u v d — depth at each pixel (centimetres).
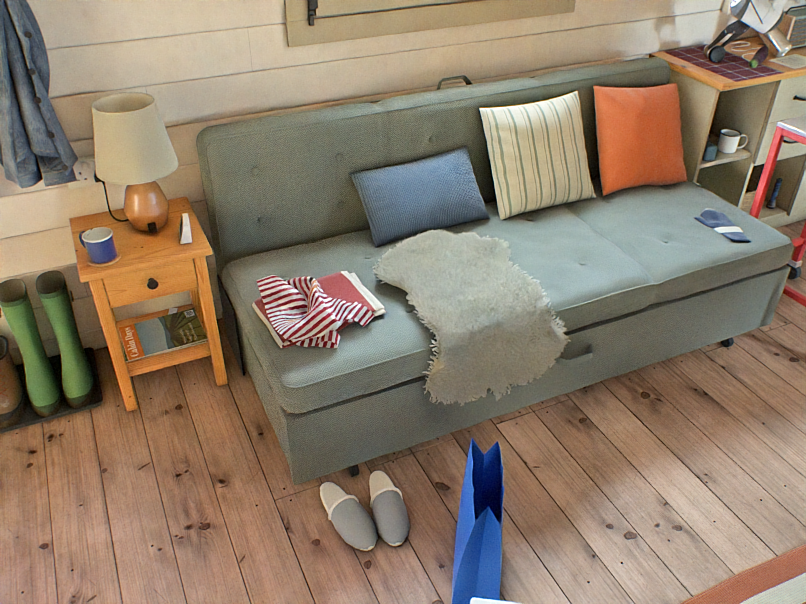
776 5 260.5
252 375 245.5
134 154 211.4
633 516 211.8
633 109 274.1
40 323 257.0
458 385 210.2
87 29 214.4
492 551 175.8
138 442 234.0
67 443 233.3
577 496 217.6
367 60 256.5
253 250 251.0
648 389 256.1
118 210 242.7
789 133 253.5
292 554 200.6
